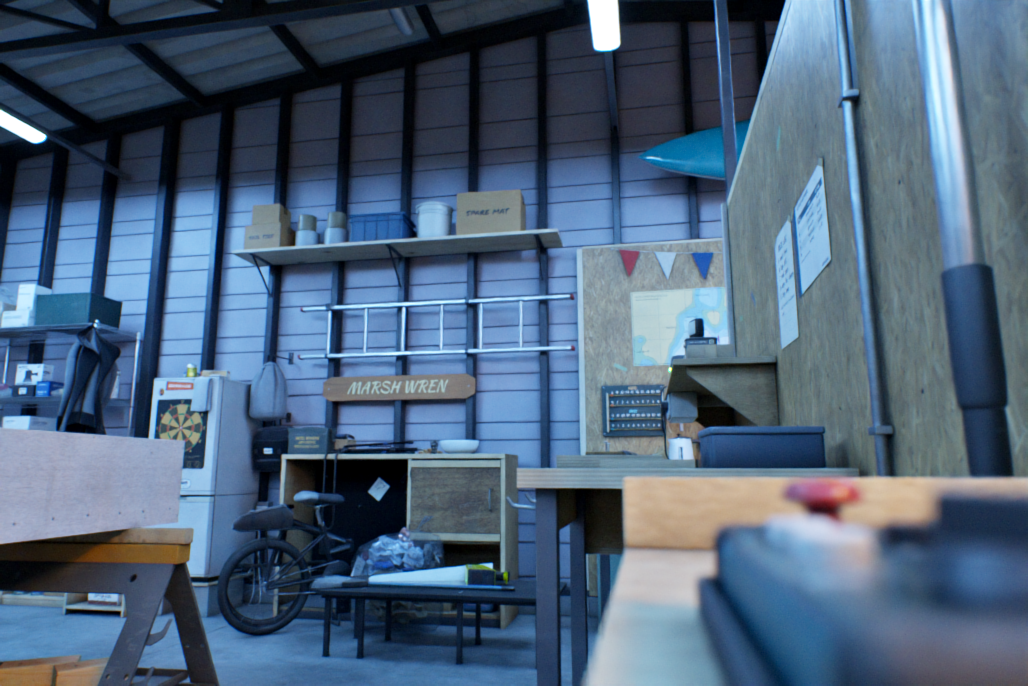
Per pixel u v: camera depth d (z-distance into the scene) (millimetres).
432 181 5197
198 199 5585
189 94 5434
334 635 3838
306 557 4669
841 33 1167
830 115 1311
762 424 1923
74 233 5770
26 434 1767
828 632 102
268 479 5026
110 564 2116
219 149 5511
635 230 4818
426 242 4707
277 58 5353
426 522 4185
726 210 2863
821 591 121
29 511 1770
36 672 2107
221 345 5305
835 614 106
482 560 4510
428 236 4704
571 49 5164
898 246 990
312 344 5154
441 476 4218
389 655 3422
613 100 4559
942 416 864
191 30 3846
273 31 4853
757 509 481
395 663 3280
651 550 483
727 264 2823
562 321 4805
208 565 4333
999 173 707
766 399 1932
